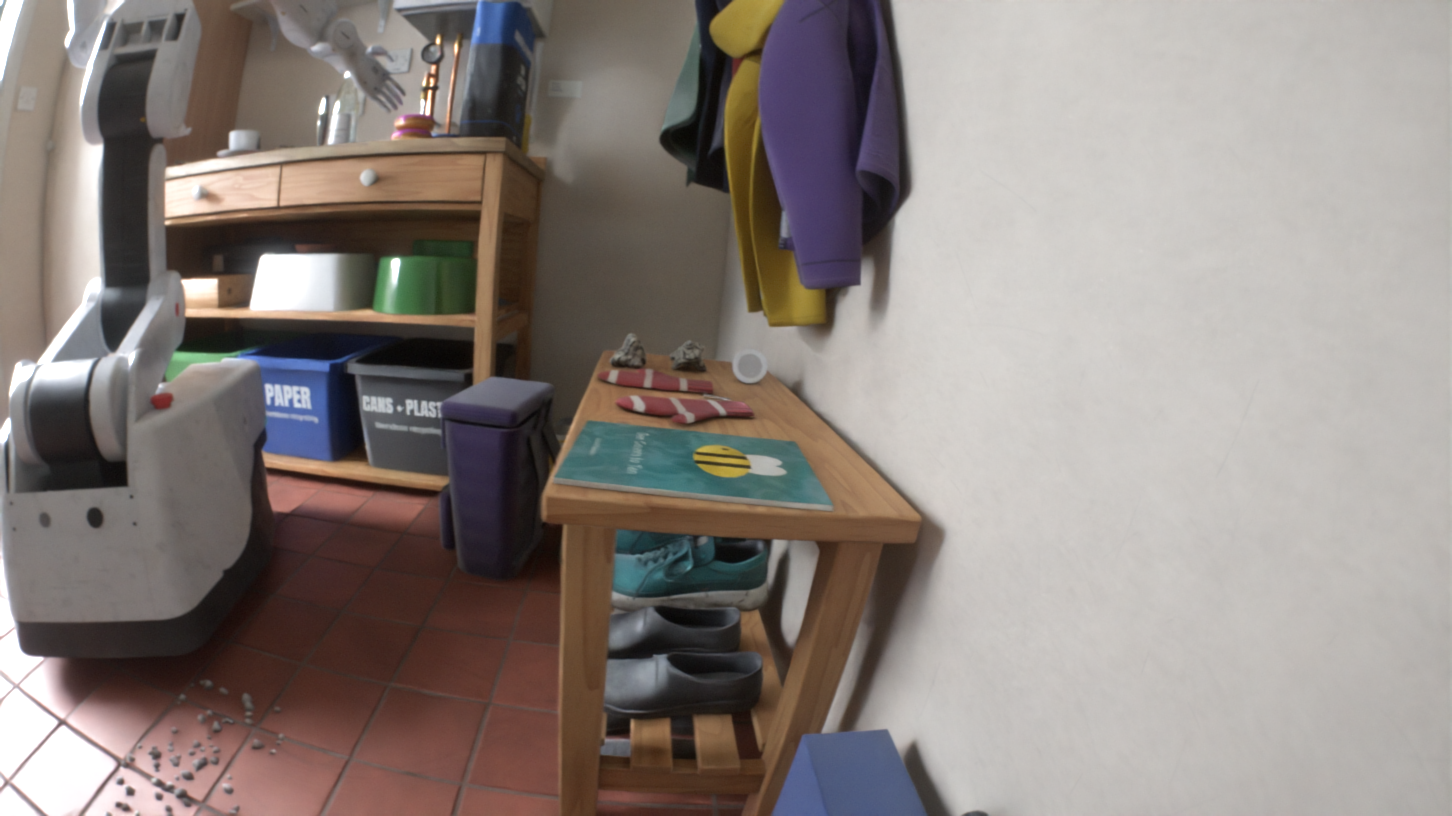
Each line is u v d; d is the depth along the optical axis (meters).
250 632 0.752
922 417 0.450
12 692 0.393
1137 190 0.200
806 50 0.494
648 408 0.586
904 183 0.492
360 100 1.508
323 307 1.237
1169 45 0.150
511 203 1.285
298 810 0.471
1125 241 0.214
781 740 0.486
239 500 0.803
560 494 0.381
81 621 0.493
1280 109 0.094
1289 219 0.105
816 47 0.490
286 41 1.435
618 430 0.515
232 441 0.819
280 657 0.721
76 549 0.503
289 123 1.523
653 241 1.658
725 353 1.560
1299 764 0.068
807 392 0.791
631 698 0.562
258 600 0.838
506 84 1.114
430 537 1.174
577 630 0.445
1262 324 0.128
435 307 1.252
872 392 0.562
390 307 1.236
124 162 0.649
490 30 1.068
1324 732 0.062
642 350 0.825
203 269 1.419
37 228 1.068
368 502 1.287
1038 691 0.250
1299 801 0.059
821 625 0.445
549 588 1.042
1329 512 0.088
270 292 1.229
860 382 0.597
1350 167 0.065
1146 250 0.199
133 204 0.693
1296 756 0.071
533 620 0.937
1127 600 0.199
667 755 0.513
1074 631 0.233
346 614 0.862
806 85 0.501
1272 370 0.123
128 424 0.575
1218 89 0.128
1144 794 0.146
